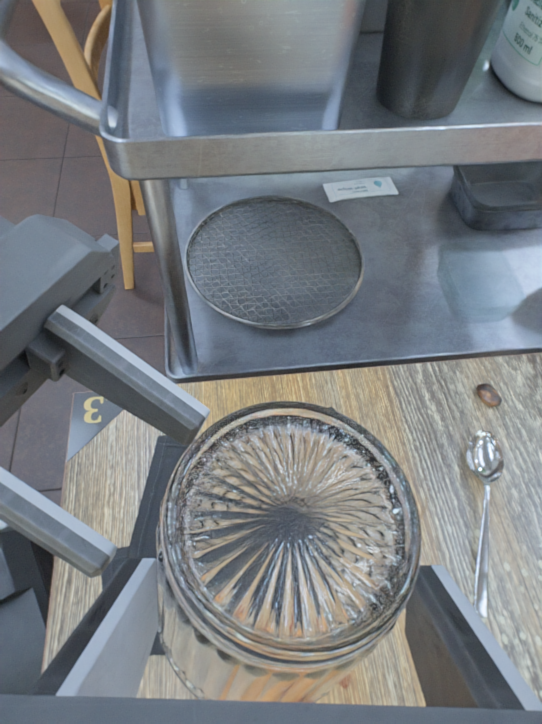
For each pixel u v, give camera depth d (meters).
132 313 1.378
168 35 0.319
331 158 0.385
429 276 0.771
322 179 0.892
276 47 0.333
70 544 0.136
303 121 0.382
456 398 0.436
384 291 0.752
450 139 0.383
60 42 0.878
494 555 0.365
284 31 0.325
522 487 0.393
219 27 0.318
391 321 0.721
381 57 0.412
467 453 0.398
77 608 0.337
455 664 0.090
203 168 0.379
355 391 0.436
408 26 0.368
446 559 0.362
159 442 0.403
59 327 0.160
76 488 0.382
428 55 0.376
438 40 0.366
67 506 0.374
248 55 0.335
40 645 0.777
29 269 0.153
